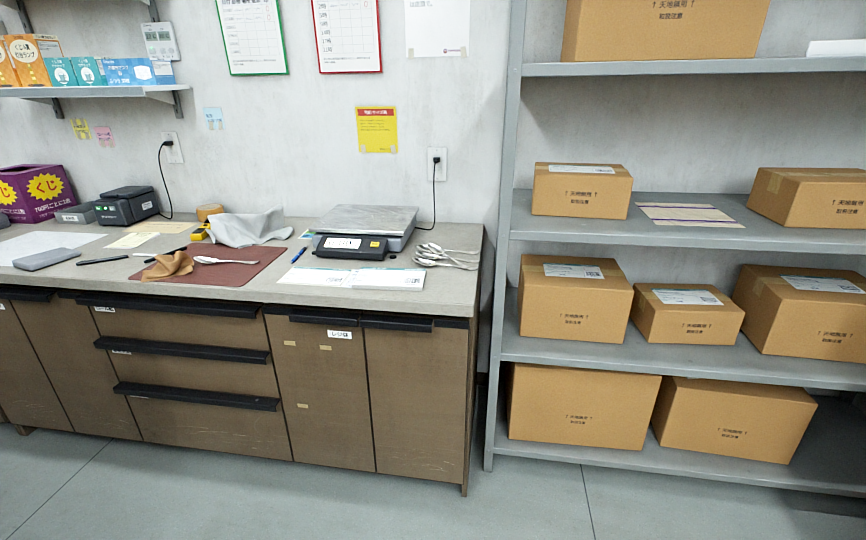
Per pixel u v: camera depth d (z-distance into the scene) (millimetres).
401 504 1423
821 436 1502
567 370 1356
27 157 1840
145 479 1529
